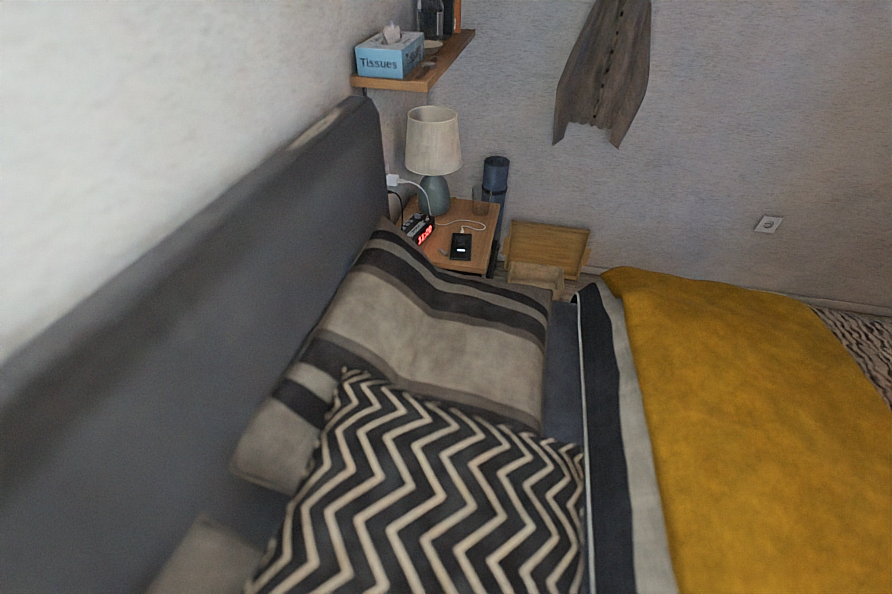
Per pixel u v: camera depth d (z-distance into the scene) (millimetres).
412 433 559
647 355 778
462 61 1542
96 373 360
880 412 755
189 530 495
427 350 841
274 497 702
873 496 620
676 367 744
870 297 1865
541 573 483
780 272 1875
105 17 406
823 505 588
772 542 546
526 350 874
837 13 1226
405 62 937
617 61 1366
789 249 1786
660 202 1763
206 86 543
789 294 1940
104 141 424
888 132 1408
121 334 386
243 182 588
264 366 610
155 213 497
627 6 1266
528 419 767
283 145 694
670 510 594
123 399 383
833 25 1247
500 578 460
